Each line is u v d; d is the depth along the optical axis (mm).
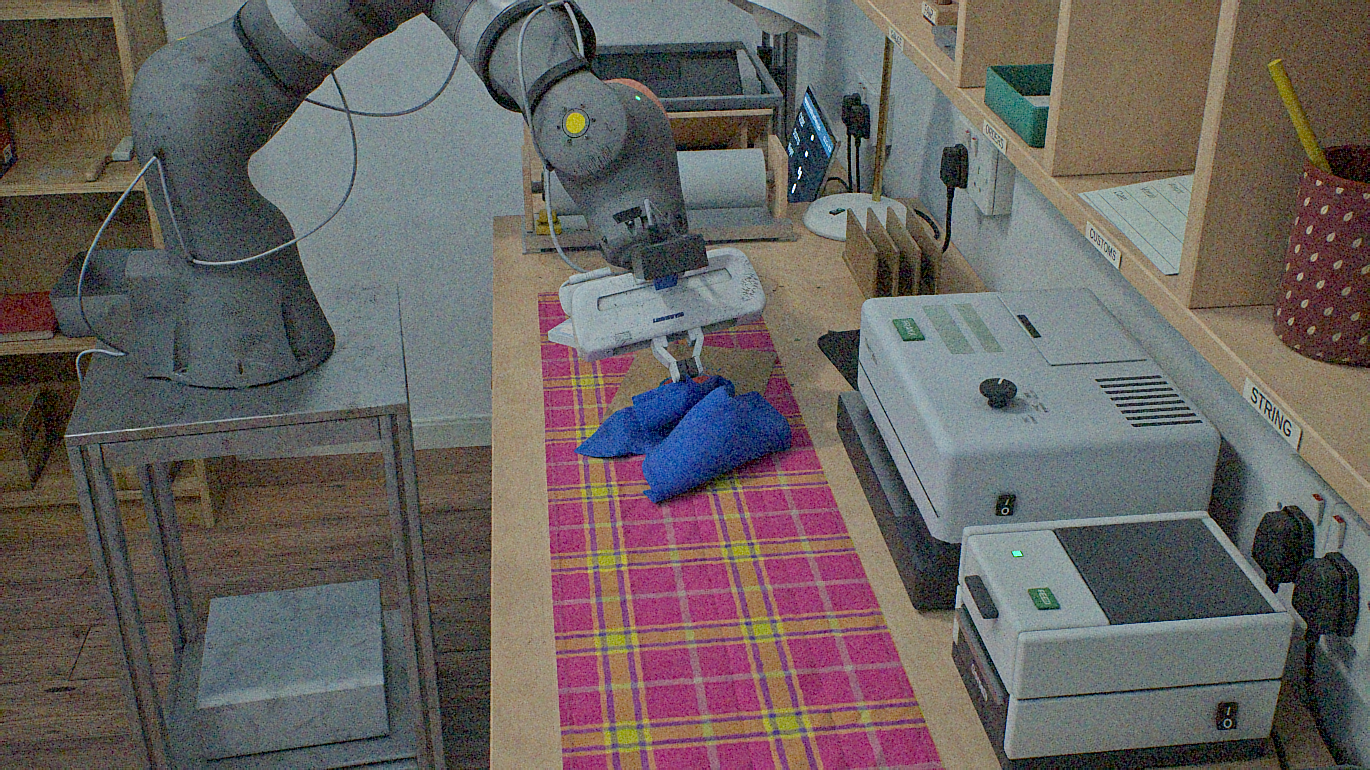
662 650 1217
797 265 1966
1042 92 1229
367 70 2966
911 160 2289
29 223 2998
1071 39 1016
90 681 2611
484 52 1569
